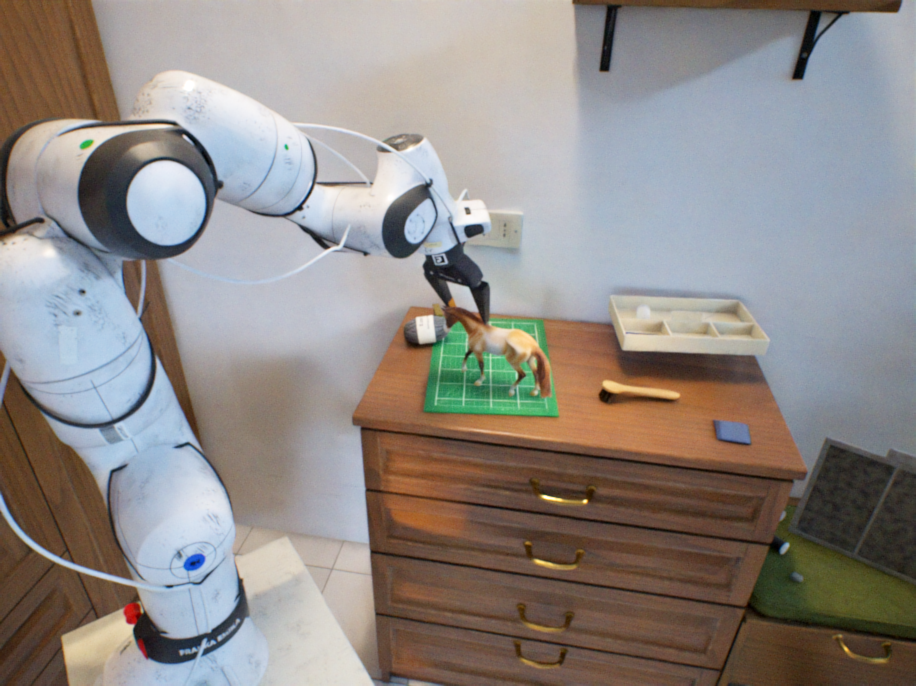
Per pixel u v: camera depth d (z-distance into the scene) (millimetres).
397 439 1115
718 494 1065
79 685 834
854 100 1114
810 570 1311
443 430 1074
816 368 1386
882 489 1241
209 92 580
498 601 1293
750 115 1154
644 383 1198
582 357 1276
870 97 1108
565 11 1120
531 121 1224
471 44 1173
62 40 1170
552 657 1365
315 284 1493
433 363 1239
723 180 1219
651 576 1186
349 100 1262
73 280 515
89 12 1226
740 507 1064
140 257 516
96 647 882
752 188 1218
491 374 1208
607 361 1265
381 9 1168
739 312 1284
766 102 1139
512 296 1422
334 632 909
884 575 1305
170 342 1601
